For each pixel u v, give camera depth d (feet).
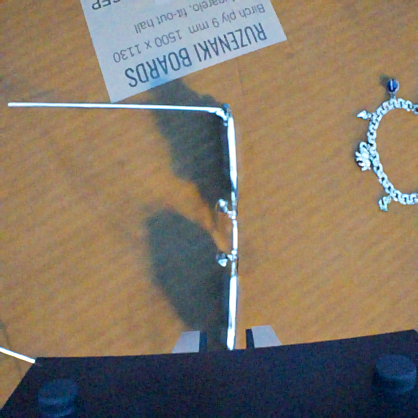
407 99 1.018
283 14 1.008
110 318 0.824
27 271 0.816
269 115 0.951
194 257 0.869
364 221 0.938
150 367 0.218
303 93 0.974
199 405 0.185
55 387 0.192
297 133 0.953
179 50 0.948
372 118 0.982
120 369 0.217
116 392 0.198
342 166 0.955
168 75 0.933
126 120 0.901
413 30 1.065
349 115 0.982
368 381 0.186
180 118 0.919
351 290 0.904
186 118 0.921
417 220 0.960
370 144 0.974
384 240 0.937
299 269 0.896
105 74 0.913
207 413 0.179
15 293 0.804
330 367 0.202
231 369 0.210
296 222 0.914
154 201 0.878
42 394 0.187
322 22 1.021
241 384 0.197
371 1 1.060
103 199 0.864
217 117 0.932
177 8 0.968
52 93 0.889
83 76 0.906
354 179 0.953
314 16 1.021
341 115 0.979
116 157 0.884
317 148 0.953
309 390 0.187
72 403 0.186
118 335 0.820
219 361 0.218
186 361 0.221
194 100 0.931
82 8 0.935
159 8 0.961
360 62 1.016
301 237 0.910
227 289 0.867
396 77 1.025
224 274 0.872
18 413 0.183
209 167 0.908
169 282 0.853
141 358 0.227
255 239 0.894
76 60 0.910
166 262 0.859
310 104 0.972
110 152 0.884
